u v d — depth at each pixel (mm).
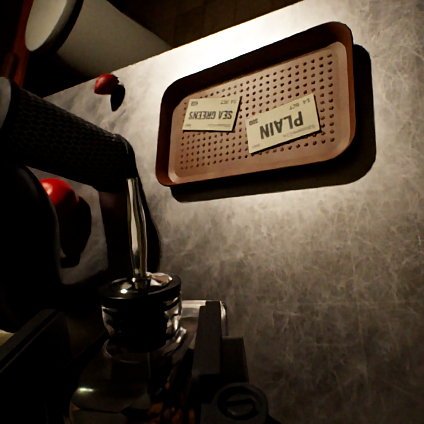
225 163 263
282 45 243
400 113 200
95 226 343
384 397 177
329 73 228
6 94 234
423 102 194
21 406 87
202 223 267
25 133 244
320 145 222
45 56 1161
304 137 229
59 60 1171
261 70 261
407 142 194
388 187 195
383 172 199
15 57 1319
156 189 304
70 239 364
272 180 239
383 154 200
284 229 227
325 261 207
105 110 374
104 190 333
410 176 190
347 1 233
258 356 219
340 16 234
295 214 224
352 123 204
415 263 180
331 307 200
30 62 1464
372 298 189
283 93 246
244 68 268
